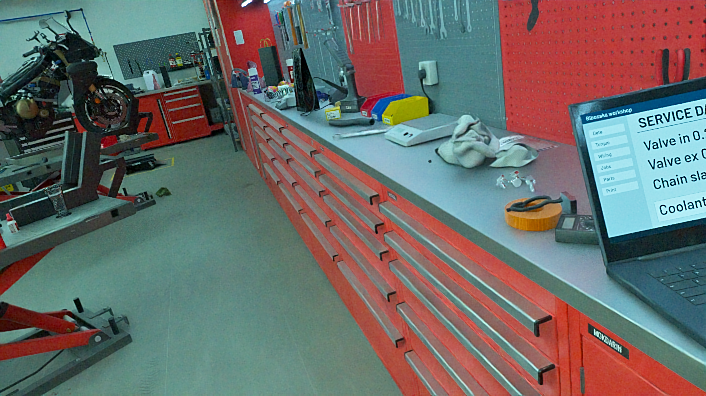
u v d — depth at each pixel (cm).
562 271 75.3
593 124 72.6
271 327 254.5
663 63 100.2
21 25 768.0
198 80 818.1
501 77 151.8
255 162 539.3
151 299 308.9
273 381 214.7
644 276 67.9
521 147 121.4
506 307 85.9
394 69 227.6
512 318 91.3
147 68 833.9
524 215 90.2
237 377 221.7
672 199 72.5
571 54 122.5
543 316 79.5
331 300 268.6
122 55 817.6
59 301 330.8
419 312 141.9
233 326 262.0
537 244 84.5
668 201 72.5
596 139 72.5
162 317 285.1
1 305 248.9
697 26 92.2
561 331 77.8
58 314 285.9
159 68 839.5
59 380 241.8
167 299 305.0
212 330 262.2
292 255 332.0
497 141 131.7
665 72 100.3
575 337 74.8
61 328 266.7
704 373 54.3
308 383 209.3
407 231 123.4
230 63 496.2
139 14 811.4
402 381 183.0
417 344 152.4
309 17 342.9
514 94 148.0
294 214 348.3
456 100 181.4
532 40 134.3
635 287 66.1
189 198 506.6
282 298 280.3
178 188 552.2
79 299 297.4
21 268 227.4
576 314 73.0
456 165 133.0
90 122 483.6
